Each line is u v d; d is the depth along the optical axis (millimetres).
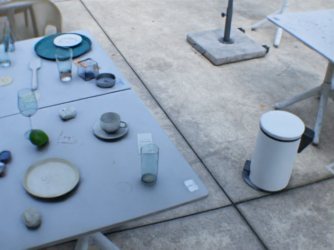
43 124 1806
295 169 2747
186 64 3804
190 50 4028
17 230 1343
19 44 2412
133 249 2203
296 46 4235
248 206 2477
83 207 1444
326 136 3045
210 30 4222
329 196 2552
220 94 3432
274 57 4005
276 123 2398
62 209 1431
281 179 2511
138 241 2247
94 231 1373
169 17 4657
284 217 2411
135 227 2326
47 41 2434
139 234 2286
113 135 1748
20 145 1689
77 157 1648
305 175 2703
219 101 3350
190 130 3039
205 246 2236
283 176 2500
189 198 1500
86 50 2352
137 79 3566
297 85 3608
